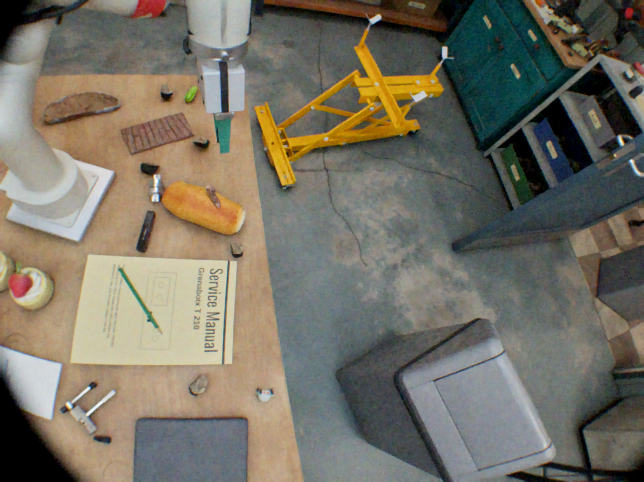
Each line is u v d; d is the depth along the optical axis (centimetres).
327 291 158.6
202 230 72.8
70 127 71.4
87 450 49.4
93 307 59.0
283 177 164.3
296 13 233.4
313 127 195.8
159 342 60.8
